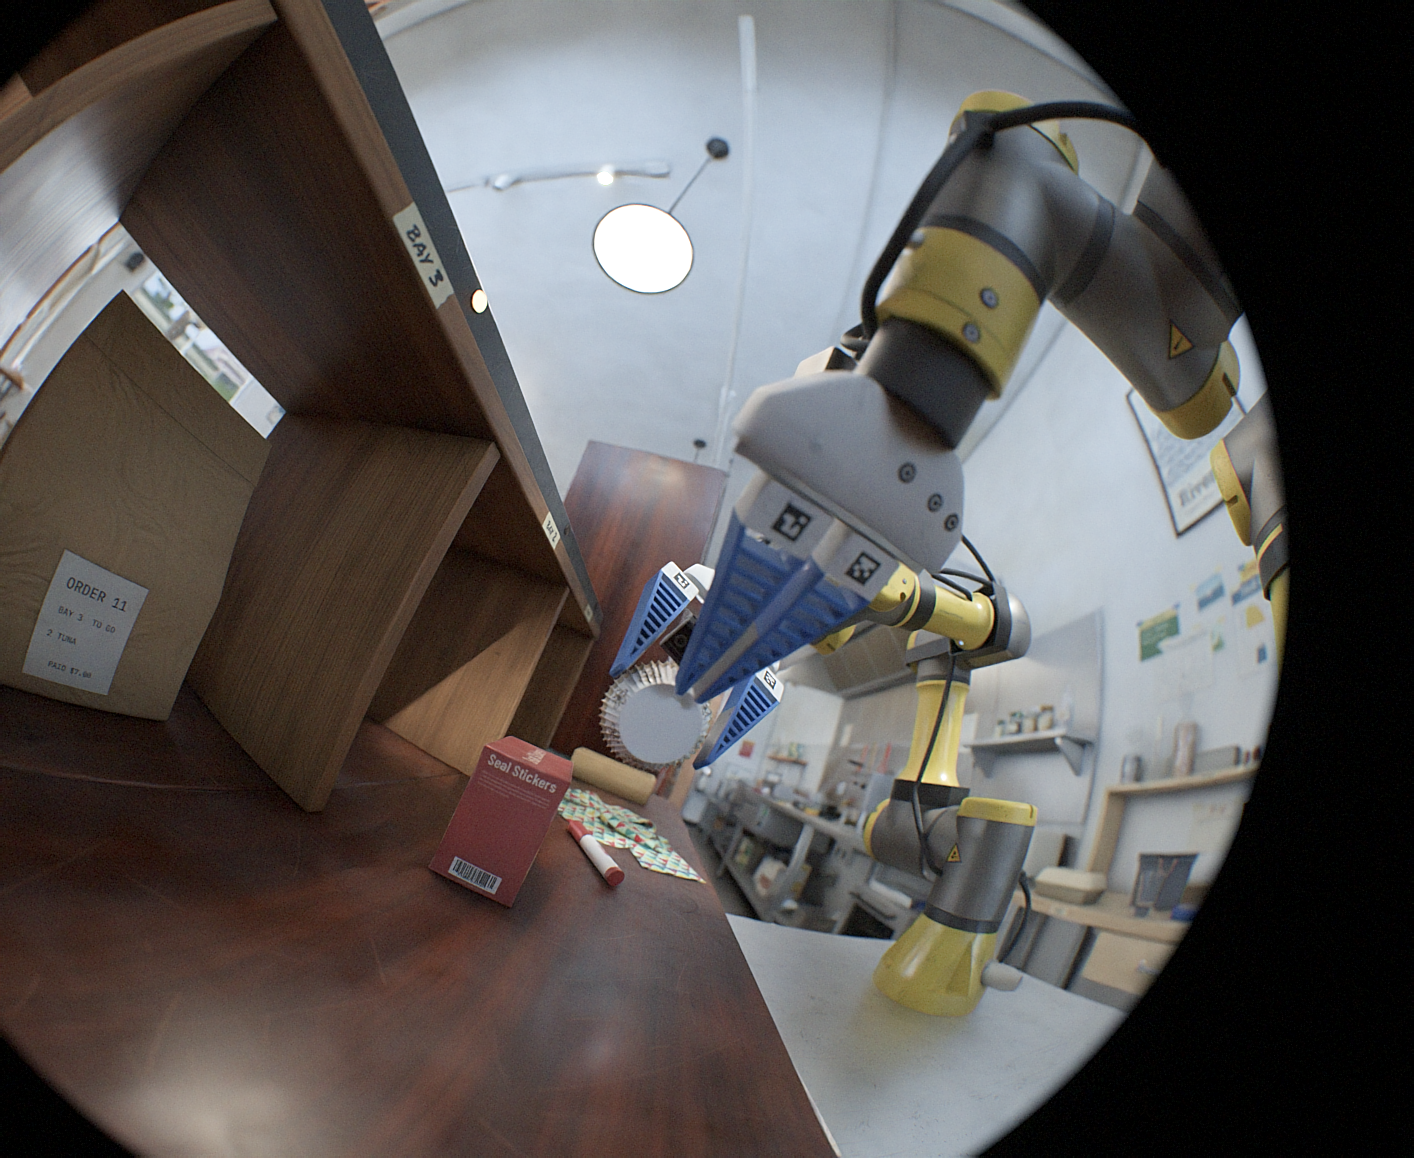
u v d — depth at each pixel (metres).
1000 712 1.205
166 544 0.179
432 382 0.257
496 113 1.392
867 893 1.034
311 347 0.263
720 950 0.208
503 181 1.729
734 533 0.161
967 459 2.019
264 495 0.343
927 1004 0.113
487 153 1.661
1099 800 0.421
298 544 0.302
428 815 0.311
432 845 0.257
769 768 4.584
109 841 0.077
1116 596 0.617
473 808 0.235
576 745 1.071
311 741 0.229
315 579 0.283
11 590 0.084
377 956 0.116
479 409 0.268
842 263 1.511
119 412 0.137
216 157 0.102
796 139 1.040
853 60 0.527
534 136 1.499
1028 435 1.309
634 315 2.515
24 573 0.091
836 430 0.121
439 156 1.726
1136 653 0.459
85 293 1.883
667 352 2.698
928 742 0.327
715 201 1.549
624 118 1.274
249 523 0.332
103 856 0.068
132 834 0.091
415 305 0.193
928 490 0.120
